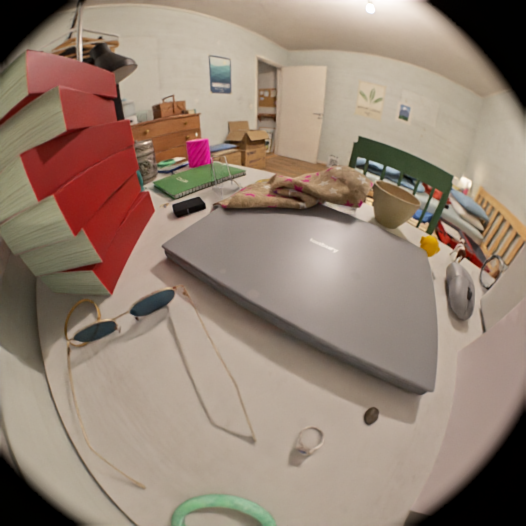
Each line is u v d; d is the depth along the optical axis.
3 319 0.076
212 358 0.138
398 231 0.278
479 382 0.050
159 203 0.345
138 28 0.582
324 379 0.122
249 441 0.090
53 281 0.155
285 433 0.093
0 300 0.082
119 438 0.076
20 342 0.090
